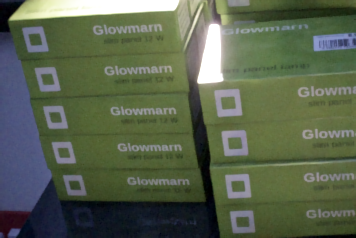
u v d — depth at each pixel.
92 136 0.686
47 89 0.669
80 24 0.631
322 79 0.565
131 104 0.659
